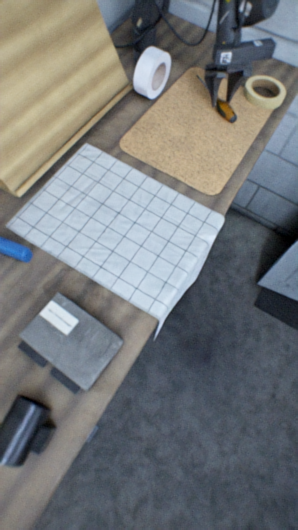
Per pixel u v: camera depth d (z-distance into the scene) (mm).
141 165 693
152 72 704
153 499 1148
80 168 676
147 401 1292
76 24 636
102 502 1134
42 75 604
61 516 1114
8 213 617
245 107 797
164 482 1173
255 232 1680
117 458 1196
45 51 597
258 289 1541
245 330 1449
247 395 1329
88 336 506
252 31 975
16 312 536
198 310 1473
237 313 1481
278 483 1201
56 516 1113
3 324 526
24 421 418
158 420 1265
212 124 760
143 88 732
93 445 1209
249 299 1515
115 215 632
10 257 578
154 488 1162
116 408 1272
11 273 565
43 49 594
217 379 1349
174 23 942
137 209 642
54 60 615
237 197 1629
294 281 1418
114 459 1194
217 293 1516
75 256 587
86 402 485
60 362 487
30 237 597
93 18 663
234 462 1218
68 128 682
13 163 604
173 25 938
